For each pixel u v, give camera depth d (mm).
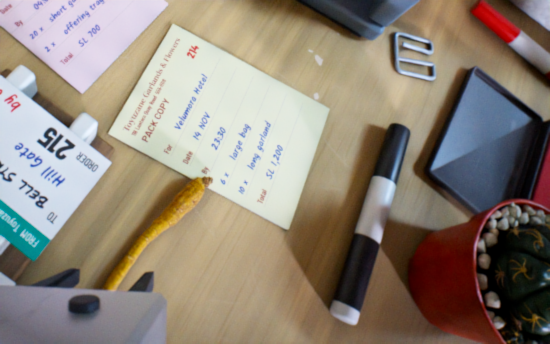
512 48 440
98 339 80
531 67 436
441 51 417
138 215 296
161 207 301
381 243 327
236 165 324
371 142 360
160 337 97
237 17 379
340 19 392
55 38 331
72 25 339
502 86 406
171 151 317
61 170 257
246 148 331
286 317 291
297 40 384
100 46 337
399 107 380
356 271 299
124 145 313
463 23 439
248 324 284
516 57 437
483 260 256
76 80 322
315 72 375
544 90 427
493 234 266
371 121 368
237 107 343
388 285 315
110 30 345
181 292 282
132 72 337
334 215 327
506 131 392
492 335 246
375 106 375
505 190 367
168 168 313
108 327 86
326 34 394
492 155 378
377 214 318
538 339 248
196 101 337
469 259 260
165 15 364
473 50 427
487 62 425
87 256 279
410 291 317
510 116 400
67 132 267
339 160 347
